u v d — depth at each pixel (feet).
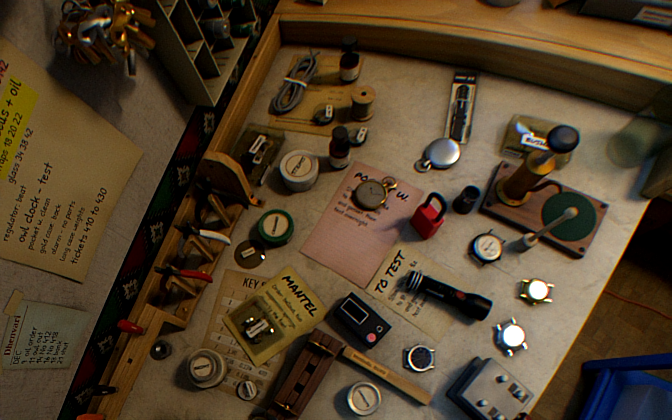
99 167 1.153
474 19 0.583
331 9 0.905
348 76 1.030
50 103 0.848
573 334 0.721
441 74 0.814
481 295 0.950
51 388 1.822
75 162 1.073
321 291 1.402
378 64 0.966
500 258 0.858
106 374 2.032
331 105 1.123
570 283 0.700
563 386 2.029
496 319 0.924
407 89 0.927
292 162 1.275
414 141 0.982
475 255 0.923
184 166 1.503
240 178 1.316
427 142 0.948
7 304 1.275
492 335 0.944
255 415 1.682
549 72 0.519
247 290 1.628
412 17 0.721
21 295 1.300
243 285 1.636
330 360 1.321
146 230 1.620
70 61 0.783
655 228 1.166
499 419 0.857
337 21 0.911
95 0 0.631
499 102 0.705
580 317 0.694
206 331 1.796
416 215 1.005
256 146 1.348
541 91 0.587
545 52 0.478
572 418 1.984
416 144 0.980
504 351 0.919
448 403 1.099
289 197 1.410
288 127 1.323
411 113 0.952
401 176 1.062
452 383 1.080
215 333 1.766
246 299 1.632
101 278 1.602
